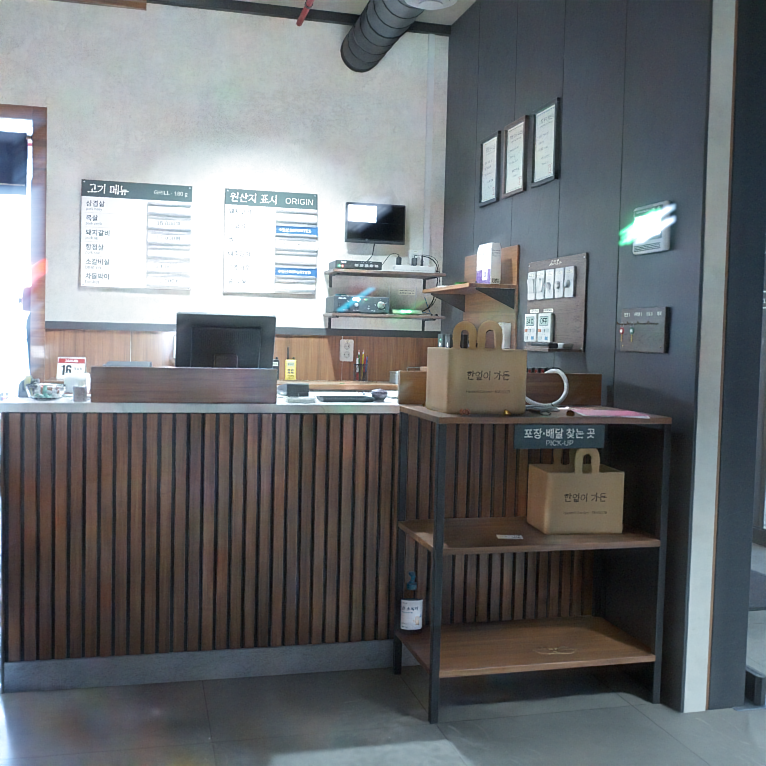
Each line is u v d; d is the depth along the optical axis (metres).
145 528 2.918
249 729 2.628
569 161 3.615
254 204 4.861
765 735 2.667
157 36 4.702
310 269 4.953
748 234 2.788
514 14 4.176
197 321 3.121
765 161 2.790
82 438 2.854
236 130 4.829
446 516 3.174
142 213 4.718
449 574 3.188
